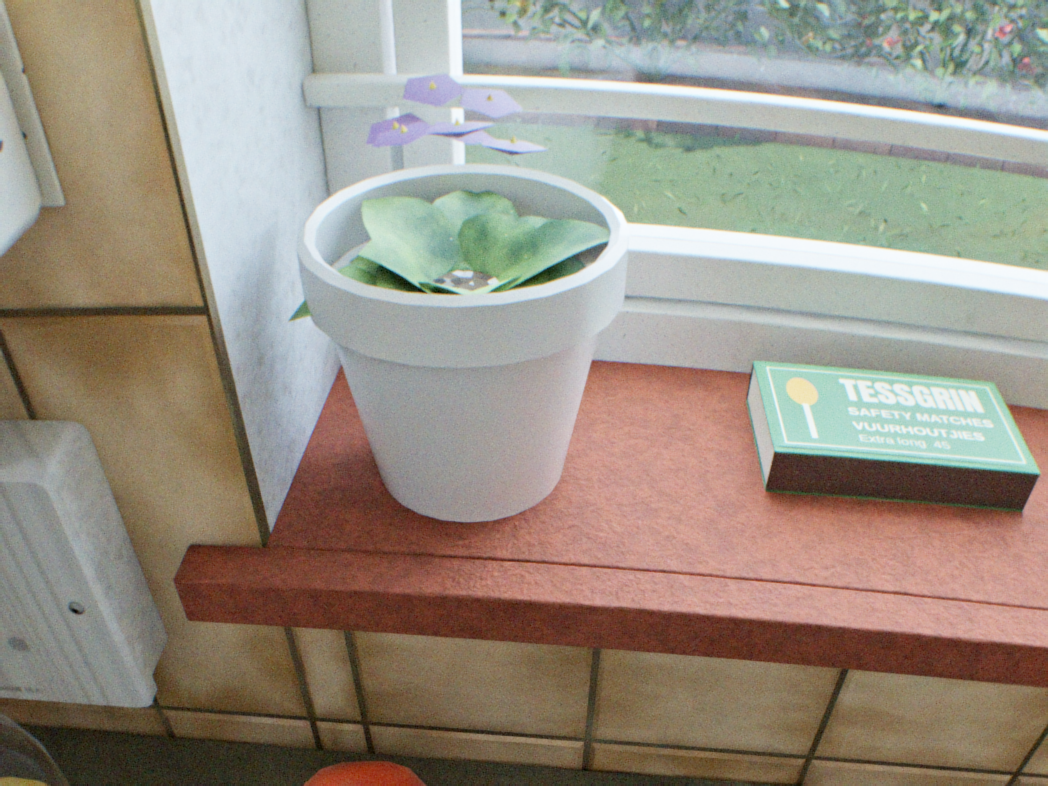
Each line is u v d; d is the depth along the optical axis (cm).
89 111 21.8
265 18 27.4
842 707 38.8
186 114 23.2
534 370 29.2
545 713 40.7
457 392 29.2
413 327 26.7
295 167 32.2
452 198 32.2
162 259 25.2
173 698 41.8
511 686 39.4
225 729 43.4
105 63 20.9
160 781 42.3
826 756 41.6
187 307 26.6
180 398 29.0
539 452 33.0
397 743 43.2
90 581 31.3
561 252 30.0
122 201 23.8
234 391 29.4
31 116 21.7
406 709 41.2
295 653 39.0
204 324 26.9
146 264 25.3
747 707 39.3
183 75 22.6
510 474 33.2
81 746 43.4
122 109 21.8
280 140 30.4
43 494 28.1
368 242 32.6
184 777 42.5
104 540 32.1
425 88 27.1
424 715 41.4
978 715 38.4
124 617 33.7
